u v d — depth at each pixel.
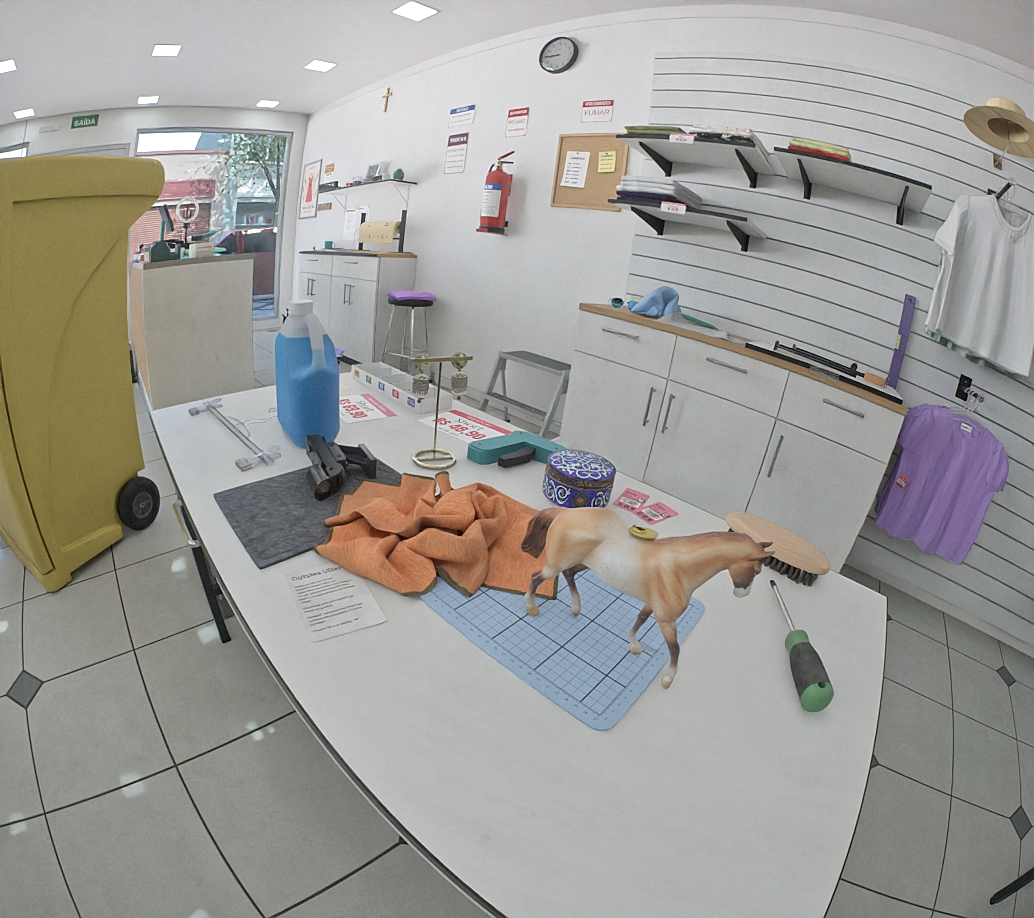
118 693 0.742
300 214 4.269
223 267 1.844
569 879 0.199
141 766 0.605
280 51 2.154
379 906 0.508
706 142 1.354
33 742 0.493
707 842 0.218
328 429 0.696
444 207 2.847
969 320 0.933
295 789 0.700
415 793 0.250
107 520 1.171
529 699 0.341
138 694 0.767
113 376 1.117
